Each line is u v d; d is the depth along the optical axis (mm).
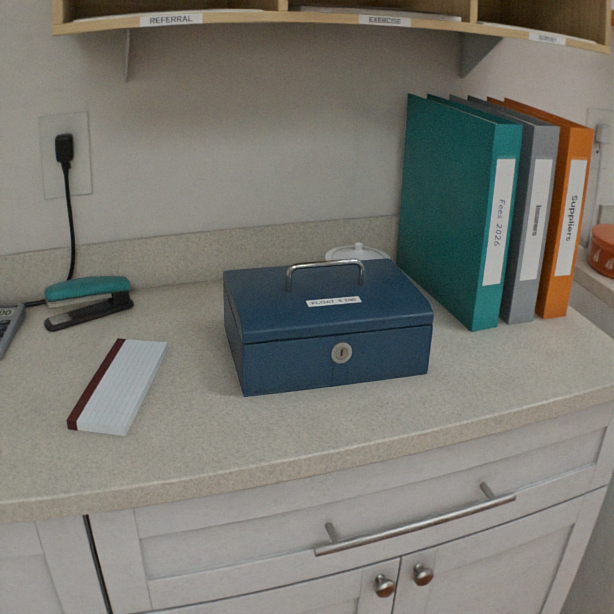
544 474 878
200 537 712
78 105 912
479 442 790
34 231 964
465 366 859
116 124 945
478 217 892
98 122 934
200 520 694
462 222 935
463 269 948
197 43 936
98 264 1008
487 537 881
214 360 856
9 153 902
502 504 794
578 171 898
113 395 750
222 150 1018
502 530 887
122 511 656
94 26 612
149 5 881
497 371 848
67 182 930
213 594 748
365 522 789
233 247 1075
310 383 797
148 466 659
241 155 1031
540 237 920
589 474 912
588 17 842
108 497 626
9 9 811
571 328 965
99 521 651
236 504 701
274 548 756
